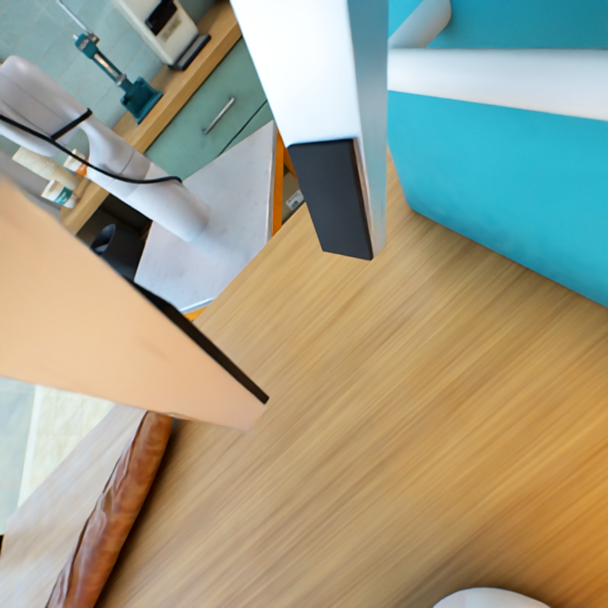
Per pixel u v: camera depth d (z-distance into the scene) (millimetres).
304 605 176
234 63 972
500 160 132
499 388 169
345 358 229
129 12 925
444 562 151
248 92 1045
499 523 146
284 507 207
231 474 242
